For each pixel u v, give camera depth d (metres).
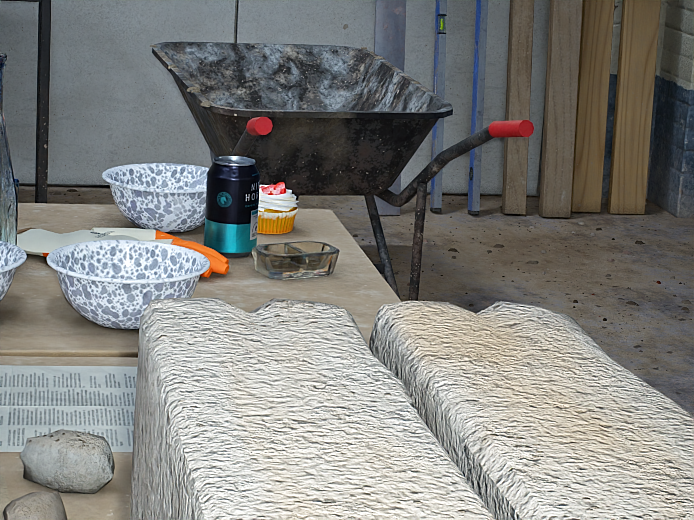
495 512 0.624
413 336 0.781
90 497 1.244
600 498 0.601
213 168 1.917
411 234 5.415
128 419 1.406
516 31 5.698
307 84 4.849
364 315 1.742
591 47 5.773
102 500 1.240
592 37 5.768
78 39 5.657
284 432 0.647
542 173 5.748
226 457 0.619
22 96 5.671
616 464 0.634
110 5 5.648
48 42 4.765
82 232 1.889
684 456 0.647
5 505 1.220
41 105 4.804
